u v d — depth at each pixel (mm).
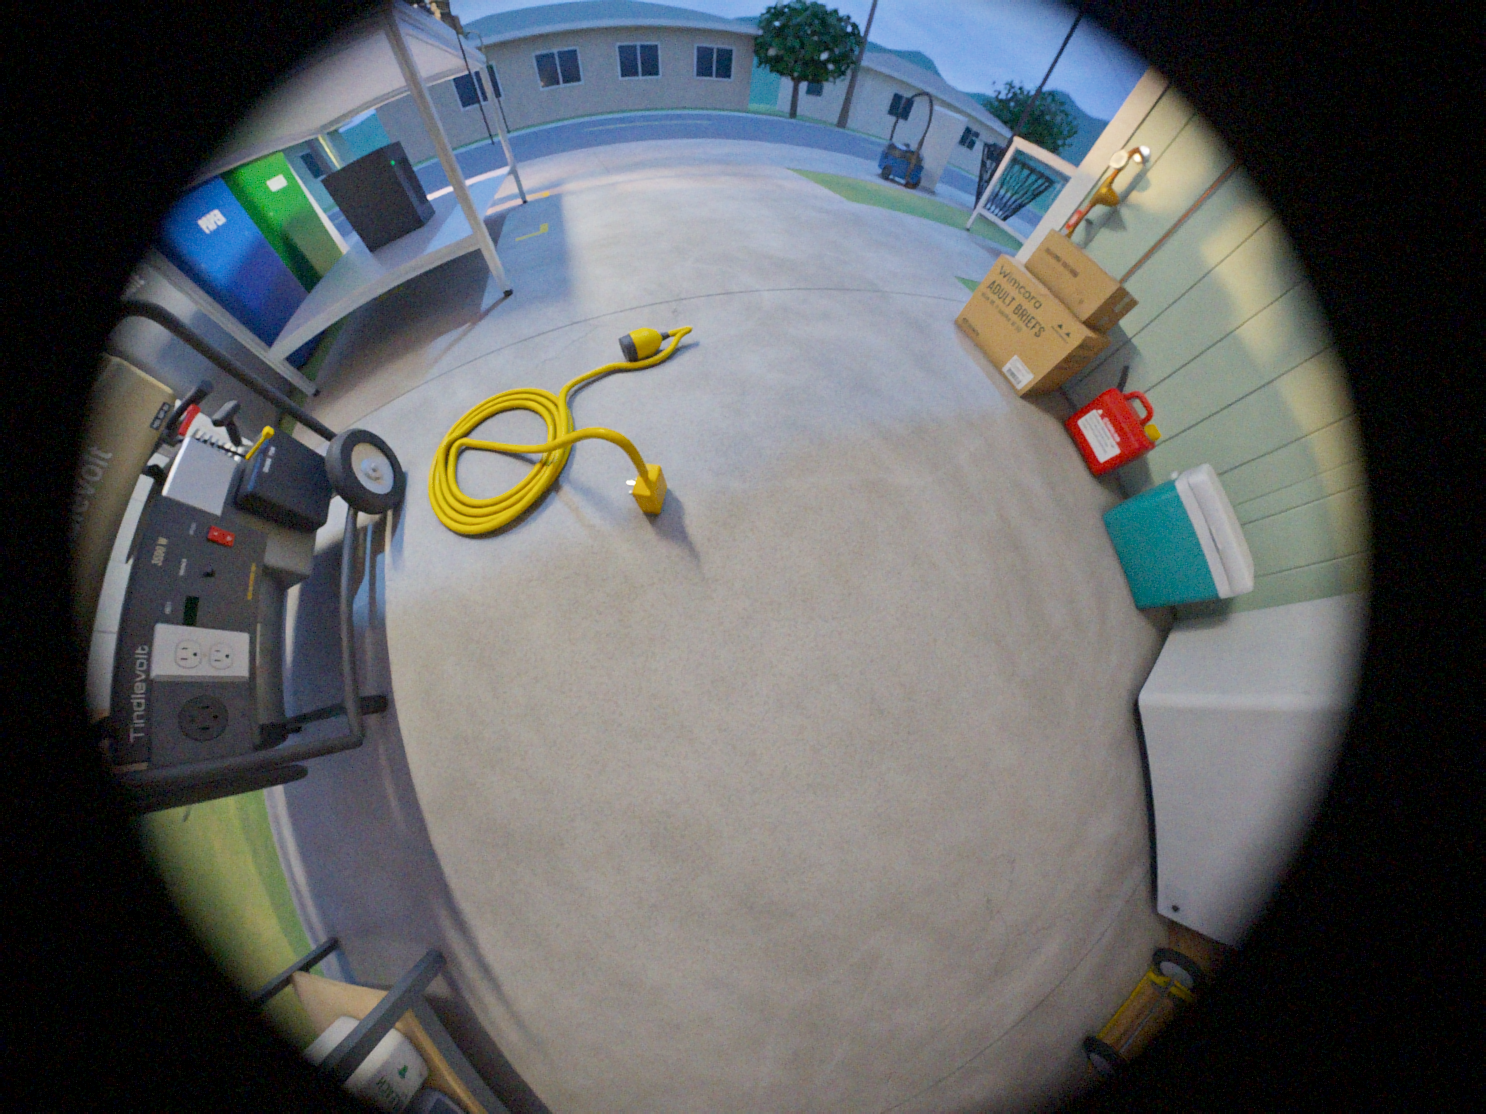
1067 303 491
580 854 349
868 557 527
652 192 1088
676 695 441
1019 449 664
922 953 296
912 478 588
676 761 411
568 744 405
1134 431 503
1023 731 441
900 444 613
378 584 442
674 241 858
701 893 343
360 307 756
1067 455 695
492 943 265
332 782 307
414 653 415
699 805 392
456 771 366
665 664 454
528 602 464
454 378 605
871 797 405
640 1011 248
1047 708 456
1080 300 452
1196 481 337
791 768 417
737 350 662
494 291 736
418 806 333
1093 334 476
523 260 807
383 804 319
